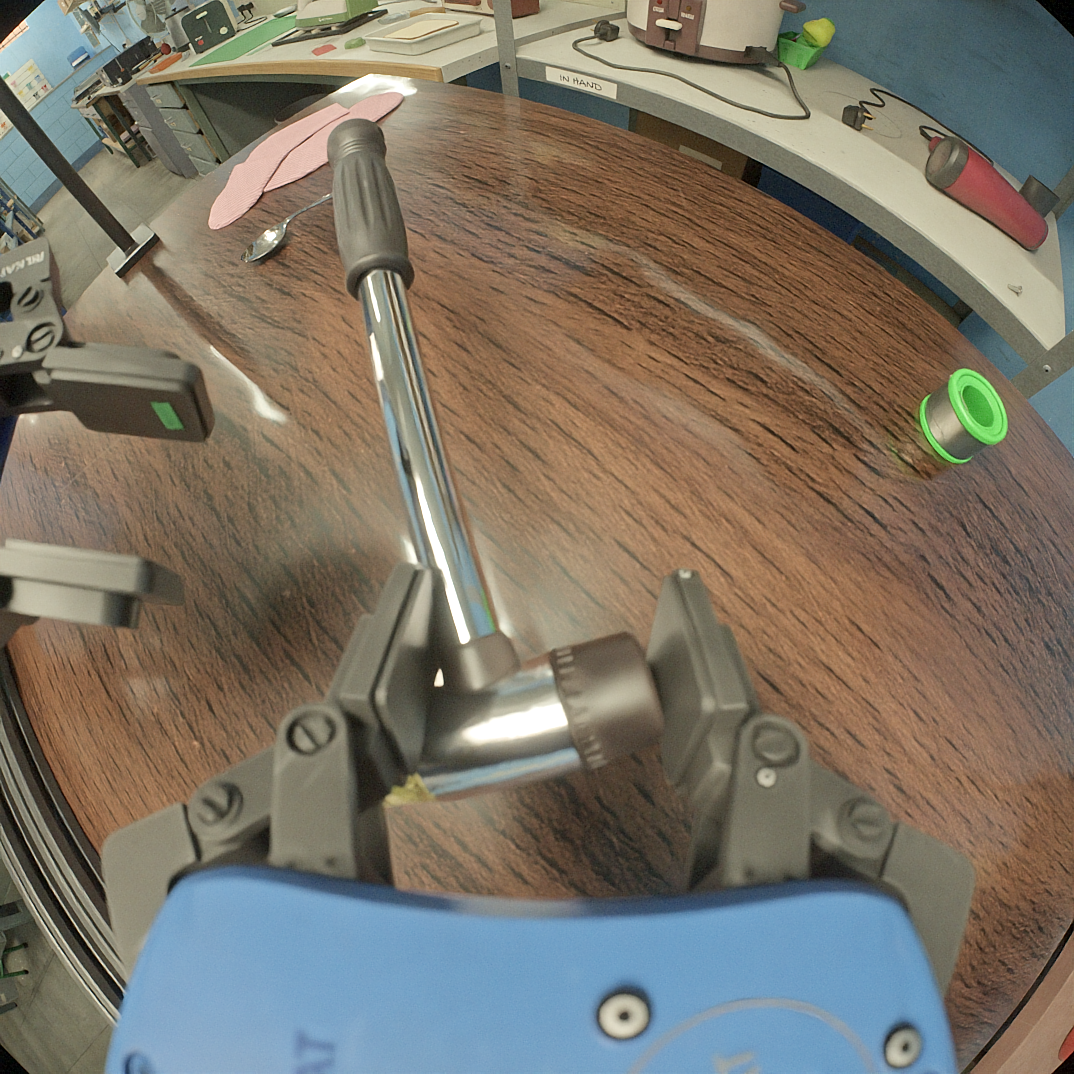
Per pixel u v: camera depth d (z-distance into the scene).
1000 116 0.338
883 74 0.448
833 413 0.232
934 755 0.181
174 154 1.672
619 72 0.430
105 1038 0.677
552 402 0.239
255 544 0.227
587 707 0.094
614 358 0.245
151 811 0.190
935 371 0.238
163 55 1.163
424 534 0.110
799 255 0.265
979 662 0.191
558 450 0.232
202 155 1.312
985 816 0.166
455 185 0.295
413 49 0.468
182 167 1.783
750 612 0.207
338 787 0.058
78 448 0.257
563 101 1.010
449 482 0.116
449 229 0.280
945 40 0.295
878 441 0.226
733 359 0.242
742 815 0.056
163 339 0.276
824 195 0.397
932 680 0.191
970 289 0.341
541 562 0.218
